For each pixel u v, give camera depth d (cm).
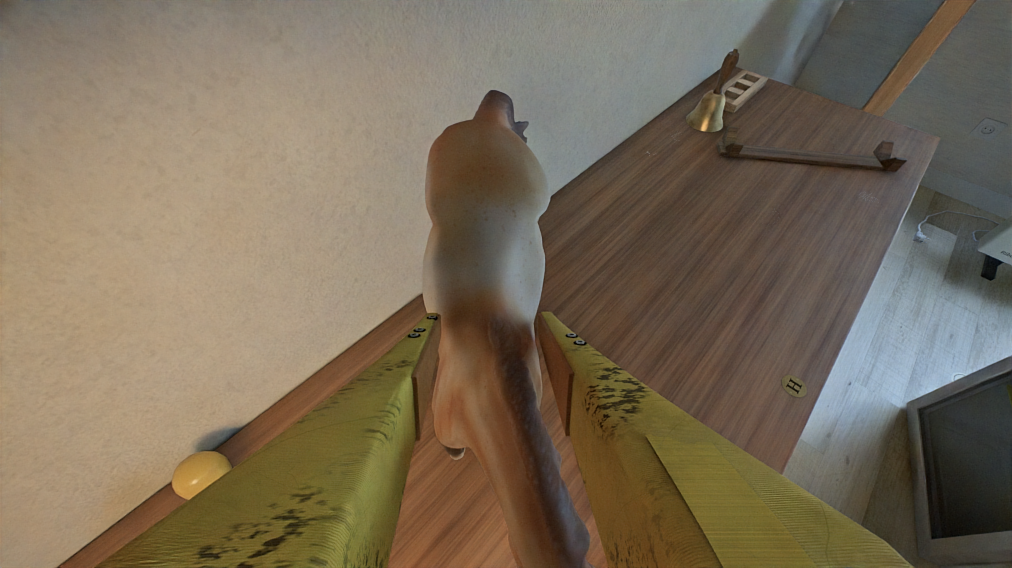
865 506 115.4
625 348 54.4
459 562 39.7
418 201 48.5
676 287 60.8
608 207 71.3
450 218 14.5
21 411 29.5
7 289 25.1
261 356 43.7
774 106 93.2
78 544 39.7
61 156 23.6
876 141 85.4
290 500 5.1
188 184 29.3
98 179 25.4
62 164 23.9
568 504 10.3
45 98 21.9
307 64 30.8
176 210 29.7
